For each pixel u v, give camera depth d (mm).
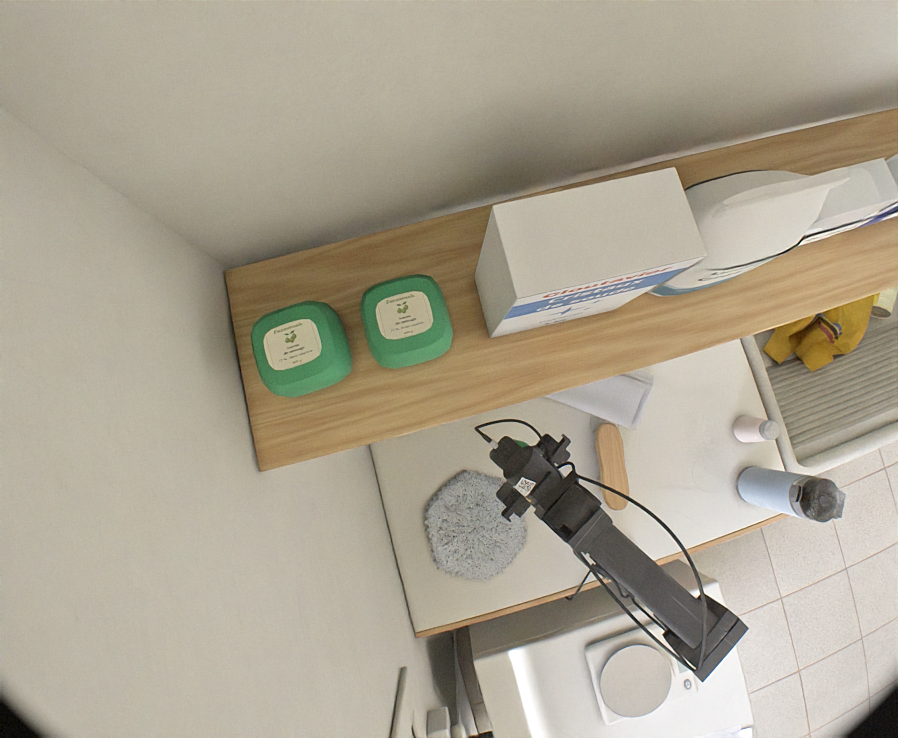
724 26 333
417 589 1045
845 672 1712
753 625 1775
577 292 337
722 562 1835
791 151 532
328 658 488
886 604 1774
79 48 215
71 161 286
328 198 432
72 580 201
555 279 312
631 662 980
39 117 247
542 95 364
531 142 431
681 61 365
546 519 754
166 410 328
